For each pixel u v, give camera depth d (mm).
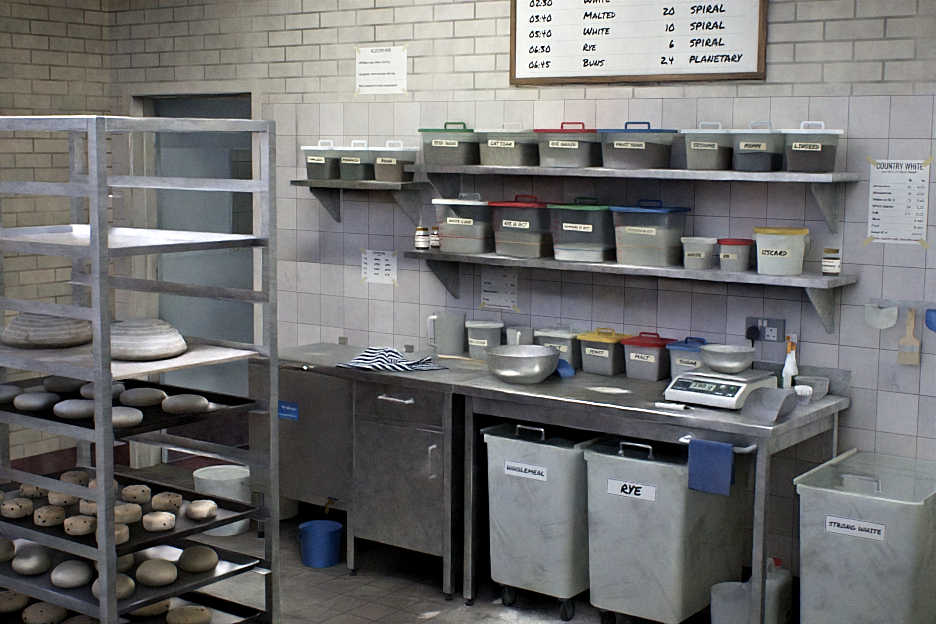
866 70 4866
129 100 7216
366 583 5556
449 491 5296
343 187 6059
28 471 7079
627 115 5458
